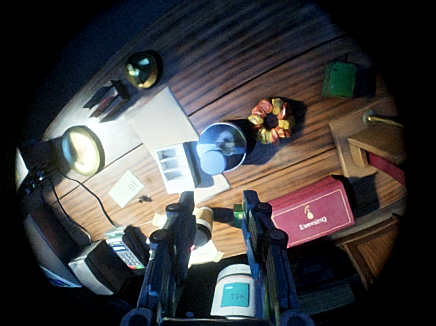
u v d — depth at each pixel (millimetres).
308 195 377
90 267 551
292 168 416
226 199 480
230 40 345
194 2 327
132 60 347
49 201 648
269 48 337
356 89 328
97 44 1252
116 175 523
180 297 1807
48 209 652
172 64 383
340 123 344
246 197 154
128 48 385
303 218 389
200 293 1645
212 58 364
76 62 1336
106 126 470
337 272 1466
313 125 373
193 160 457
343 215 368
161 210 537
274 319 83
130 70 341
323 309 1045
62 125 500
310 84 346
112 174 525
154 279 80
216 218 509
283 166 418
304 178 419
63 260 625
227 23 333
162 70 391
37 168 476
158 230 113
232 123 392
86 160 523
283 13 306
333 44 308
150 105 426
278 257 90
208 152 277
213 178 464
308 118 370
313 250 1494
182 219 126
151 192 520
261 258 129
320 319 1078
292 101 365
